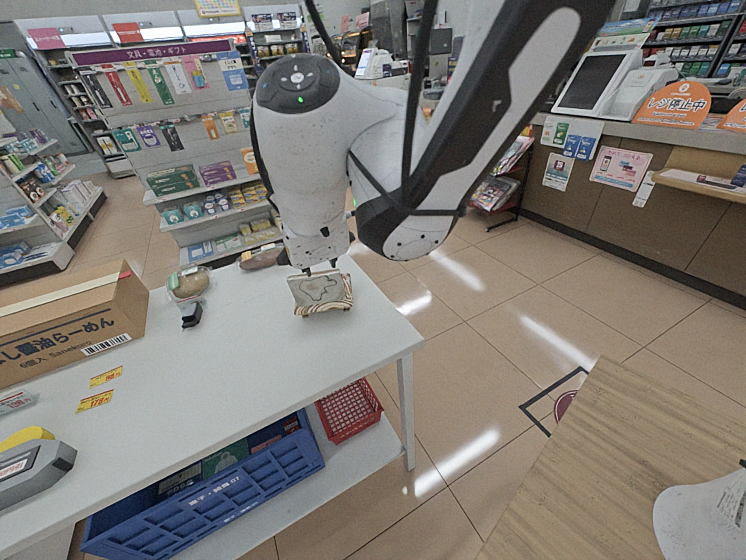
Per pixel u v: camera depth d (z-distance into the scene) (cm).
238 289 85.1
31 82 599.6
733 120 138.7
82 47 428.2
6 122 331.1
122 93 165.4
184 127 201.1
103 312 66.3
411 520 99.9
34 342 62.8
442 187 22.7
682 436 41.4
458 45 300.8
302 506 90.6
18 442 50.5
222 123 209.7
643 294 171.9
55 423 56.5
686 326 151.5
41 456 47.5
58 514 44.4
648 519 34.9
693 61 278.2
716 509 28.5
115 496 46.4
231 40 189.5
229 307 79.1
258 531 86.8
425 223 25.4
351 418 110.9
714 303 161.7
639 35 168.5
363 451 101.5
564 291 180.0
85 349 68.4
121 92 164.5
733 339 143.0
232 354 66.0
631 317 159.4
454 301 182.2
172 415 55.6
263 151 27.5
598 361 51.8
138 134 192.2
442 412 128.1
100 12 435.9
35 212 253.4
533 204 240.9
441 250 228.4
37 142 322.2
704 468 38.3
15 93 597.5
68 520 44.5
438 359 149.8
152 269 246.6
